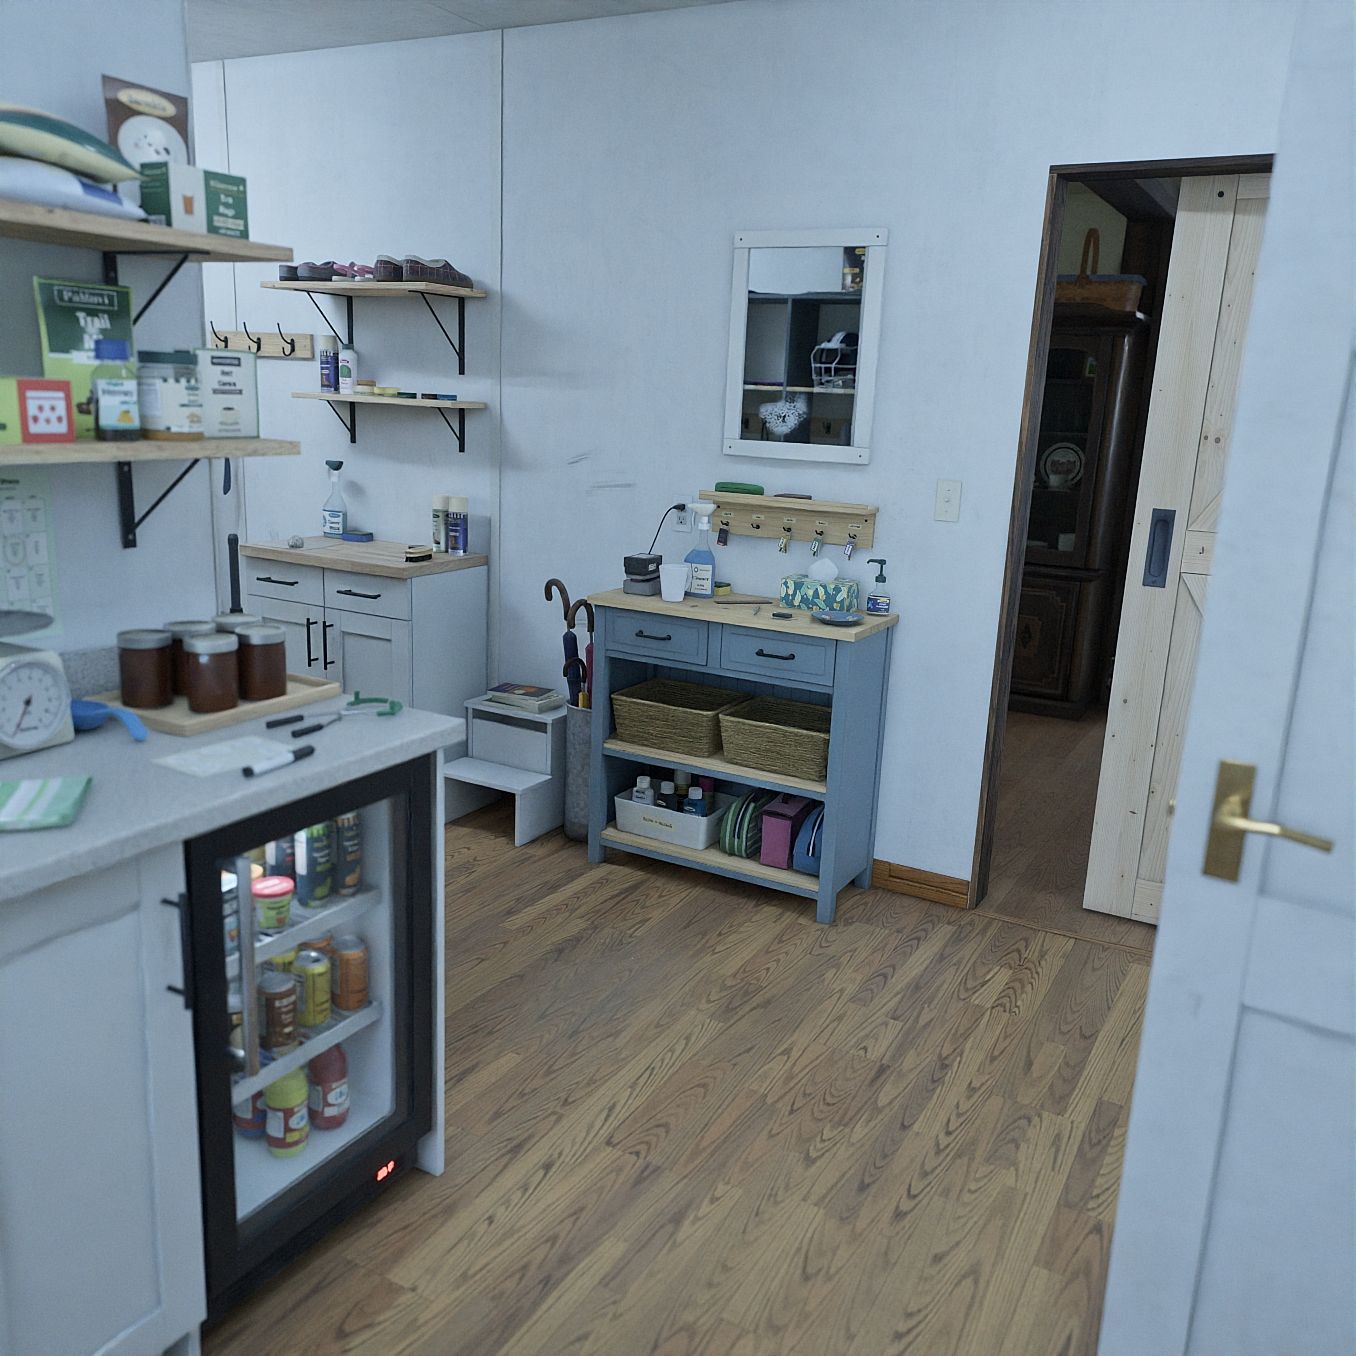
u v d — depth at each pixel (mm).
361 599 4042
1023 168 3188
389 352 4320
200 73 4498
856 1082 2705
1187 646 3393
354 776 1876
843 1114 2584
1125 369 5606
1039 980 3220
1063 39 3088
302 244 4419
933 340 3383
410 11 3719
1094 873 3628
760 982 3137
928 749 3616
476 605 4259
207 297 4698
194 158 2170
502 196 3972
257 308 4584
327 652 4164
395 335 4293
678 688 3951
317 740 1943
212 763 1803
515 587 4246
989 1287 2107
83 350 1939
